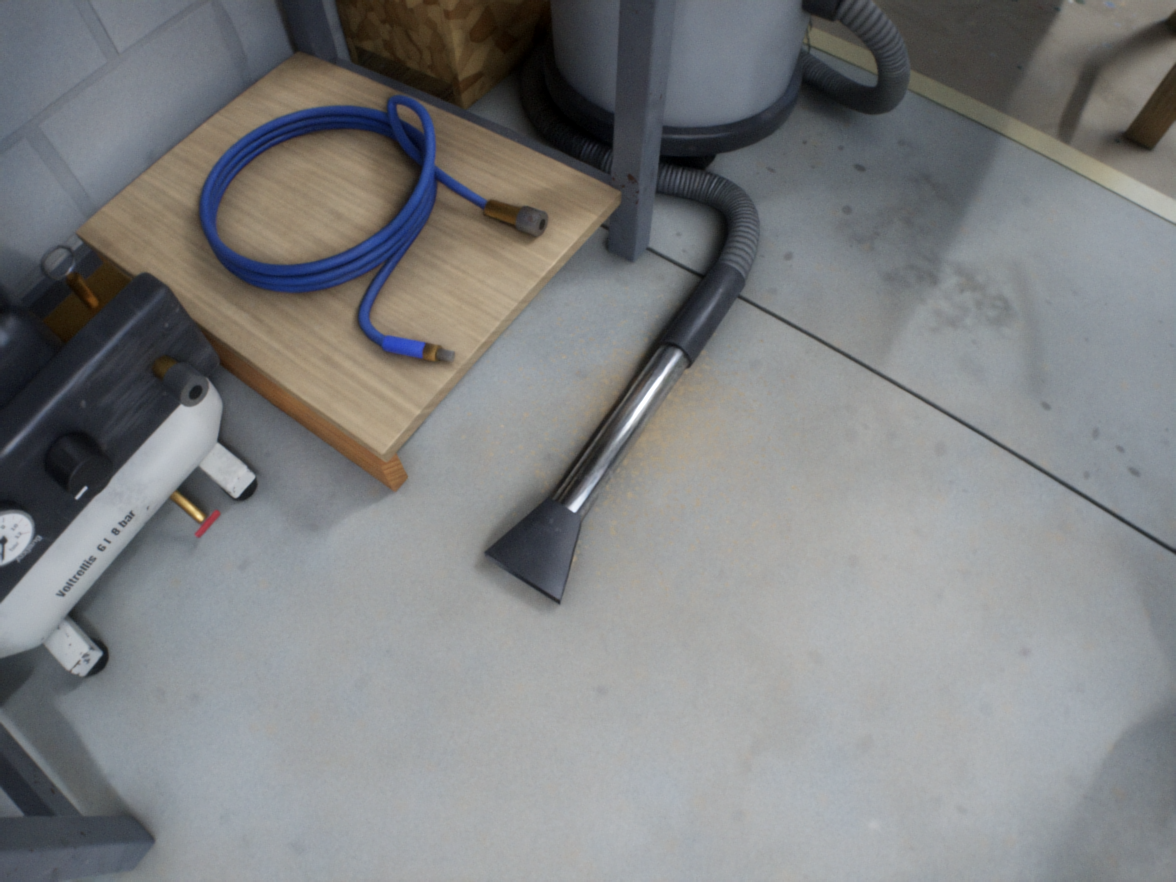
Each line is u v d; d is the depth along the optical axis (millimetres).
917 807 573
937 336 782
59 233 761
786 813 576
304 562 678
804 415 740
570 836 572
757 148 911
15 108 644
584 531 690
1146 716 596
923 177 892
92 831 496
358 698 623
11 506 430
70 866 465
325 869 559
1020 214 866
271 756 600
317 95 820
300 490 711
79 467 440
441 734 610
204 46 789
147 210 746
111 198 798
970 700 611
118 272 546
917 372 762
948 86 976
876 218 858
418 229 710
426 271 696
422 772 596
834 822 571
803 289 810
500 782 592
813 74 936
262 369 652
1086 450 718
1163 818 557
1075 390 751
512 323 793
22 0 596
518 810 582
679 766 596
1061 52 1025
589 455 686
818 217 858
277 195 748
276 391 686
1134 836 552
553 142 894
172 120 811
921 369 763
